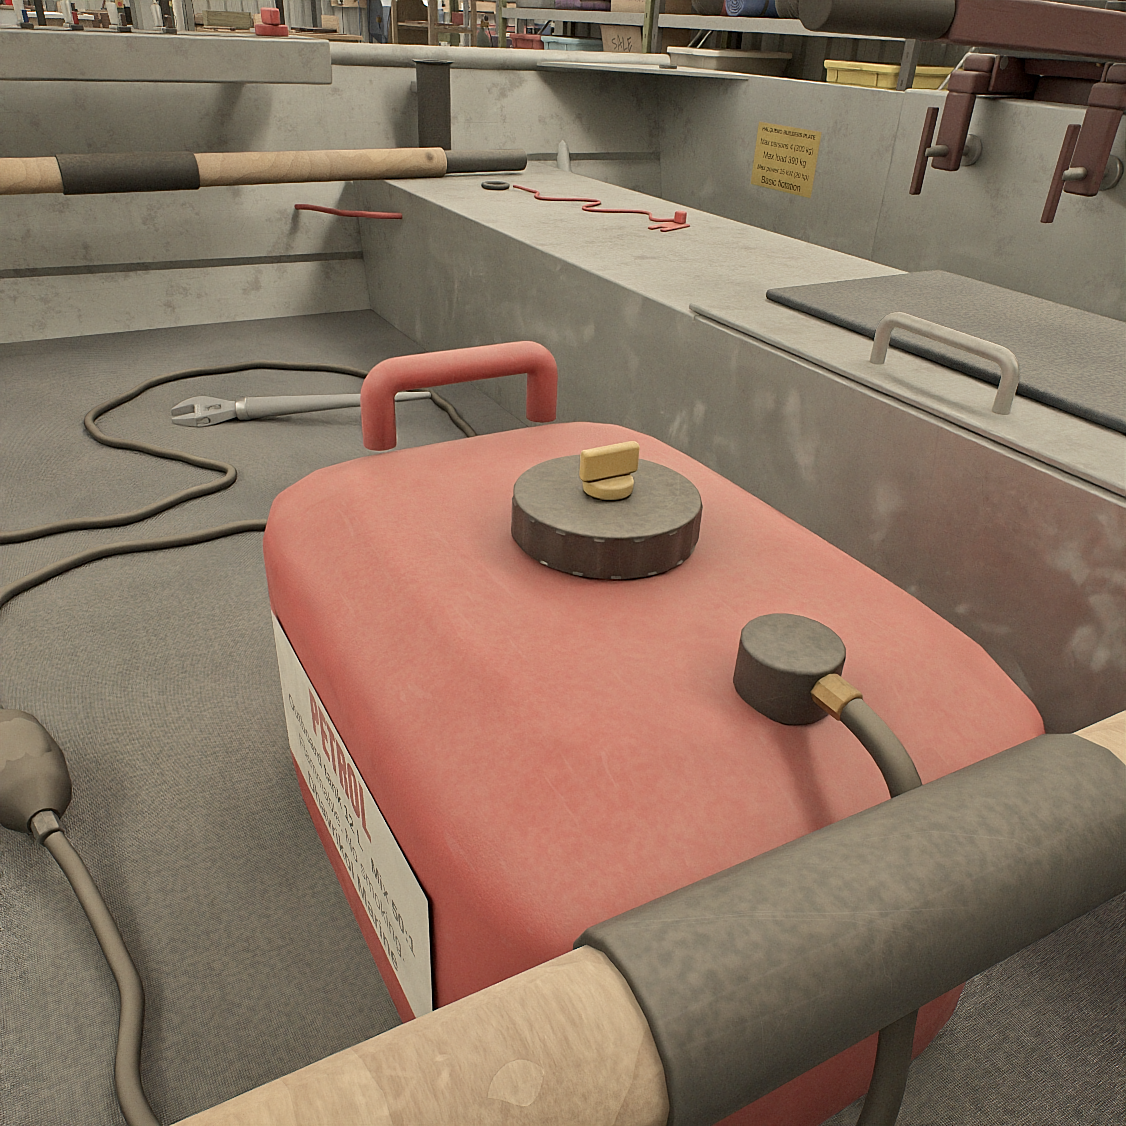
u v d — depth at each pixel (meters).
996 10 0.730
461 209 1.093
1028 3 0.743
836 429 0.633
